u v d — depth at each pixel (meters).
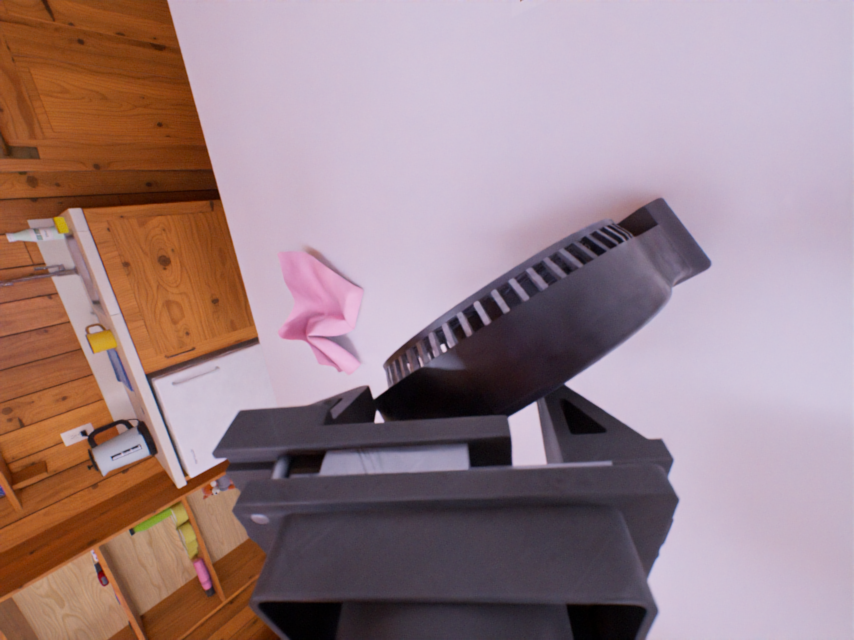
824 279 0.197
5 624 1.520
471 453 0.101
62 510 1.807
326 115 0.417
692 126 0.214
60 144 1.427
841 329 0.199
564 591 0.069
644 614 0.071
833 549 0.230
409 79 0.330
